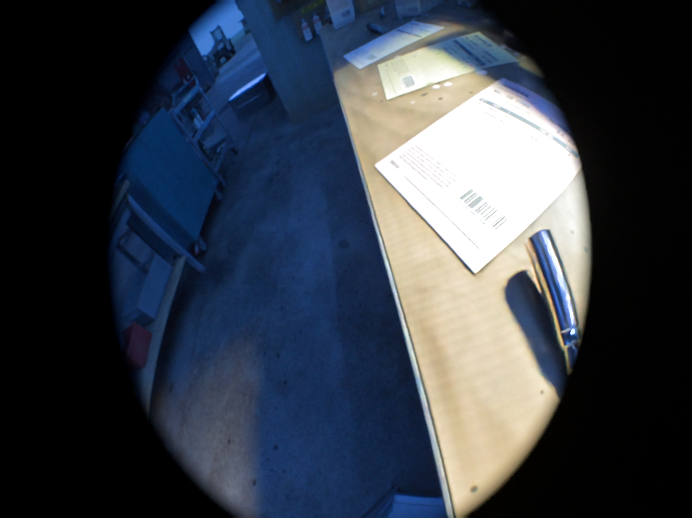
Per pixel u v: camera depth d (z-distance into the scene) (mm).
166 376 1371
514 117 206
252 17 1865
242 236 1854
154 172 1508
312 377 1035
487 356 119
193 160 1991
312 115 2627
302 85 2389
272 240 1673
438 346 132
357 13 836
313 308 1231
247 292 1487
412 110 276
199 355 1358
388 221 196
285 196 1920
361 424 863
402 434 795
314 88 2433
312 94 2472
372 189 226
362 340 1041
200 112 2405
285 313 1283
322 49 2186
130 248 3034
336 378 994
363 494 732
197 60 9448
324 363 1050
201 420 1110
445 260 158
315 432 904
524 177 167
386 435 812
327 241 1456
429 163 214
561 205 143
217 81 10251
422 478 699
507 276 136
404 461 747
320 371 1037
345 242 1394
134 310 1257
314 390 1000
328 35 759
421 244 172
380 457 780
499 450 94
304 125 2571
